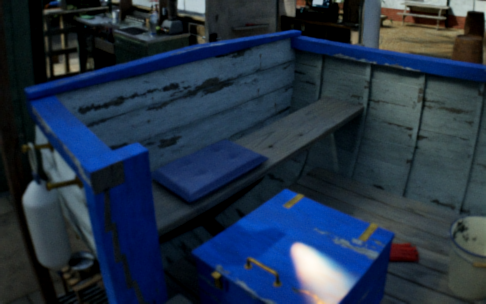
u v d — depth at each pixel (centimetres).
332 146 226.0
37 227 100.2
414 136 200.9
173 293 121.3
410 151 200.3
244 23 442.2
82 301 157.1
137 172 93.1
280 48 231.5
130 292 90.7
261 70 220.4
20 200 130.8
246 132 212.6
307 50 233.7
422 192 192.2
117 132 147.0
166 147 168.0
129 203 91.1
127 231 90.5
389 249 120.2
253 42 209.0
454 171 187.8
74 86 129.6
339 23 584.9
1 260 184.6
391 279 133.7
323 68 234.8
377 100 215.8
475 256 115.5
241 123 208.7
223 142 158.2
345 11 609.6
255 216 127.9
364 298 107.6
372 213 178.4
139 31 462.8
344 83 227.5
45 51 299.7
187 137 178.0
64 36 532.8
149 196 96.3
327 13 593.5
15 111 259.0
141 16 513.7
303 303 90.1
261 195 216.4
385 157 208.7
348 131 223.2
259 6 451.3
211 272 104.3
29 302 160.4
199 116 183.4
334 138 226.2
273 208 133.2
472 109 188.1
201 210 121.6
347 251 111.4
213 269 101.5
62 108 113.9
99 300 174.9
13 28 255.4
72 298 177.4
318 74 233.9
